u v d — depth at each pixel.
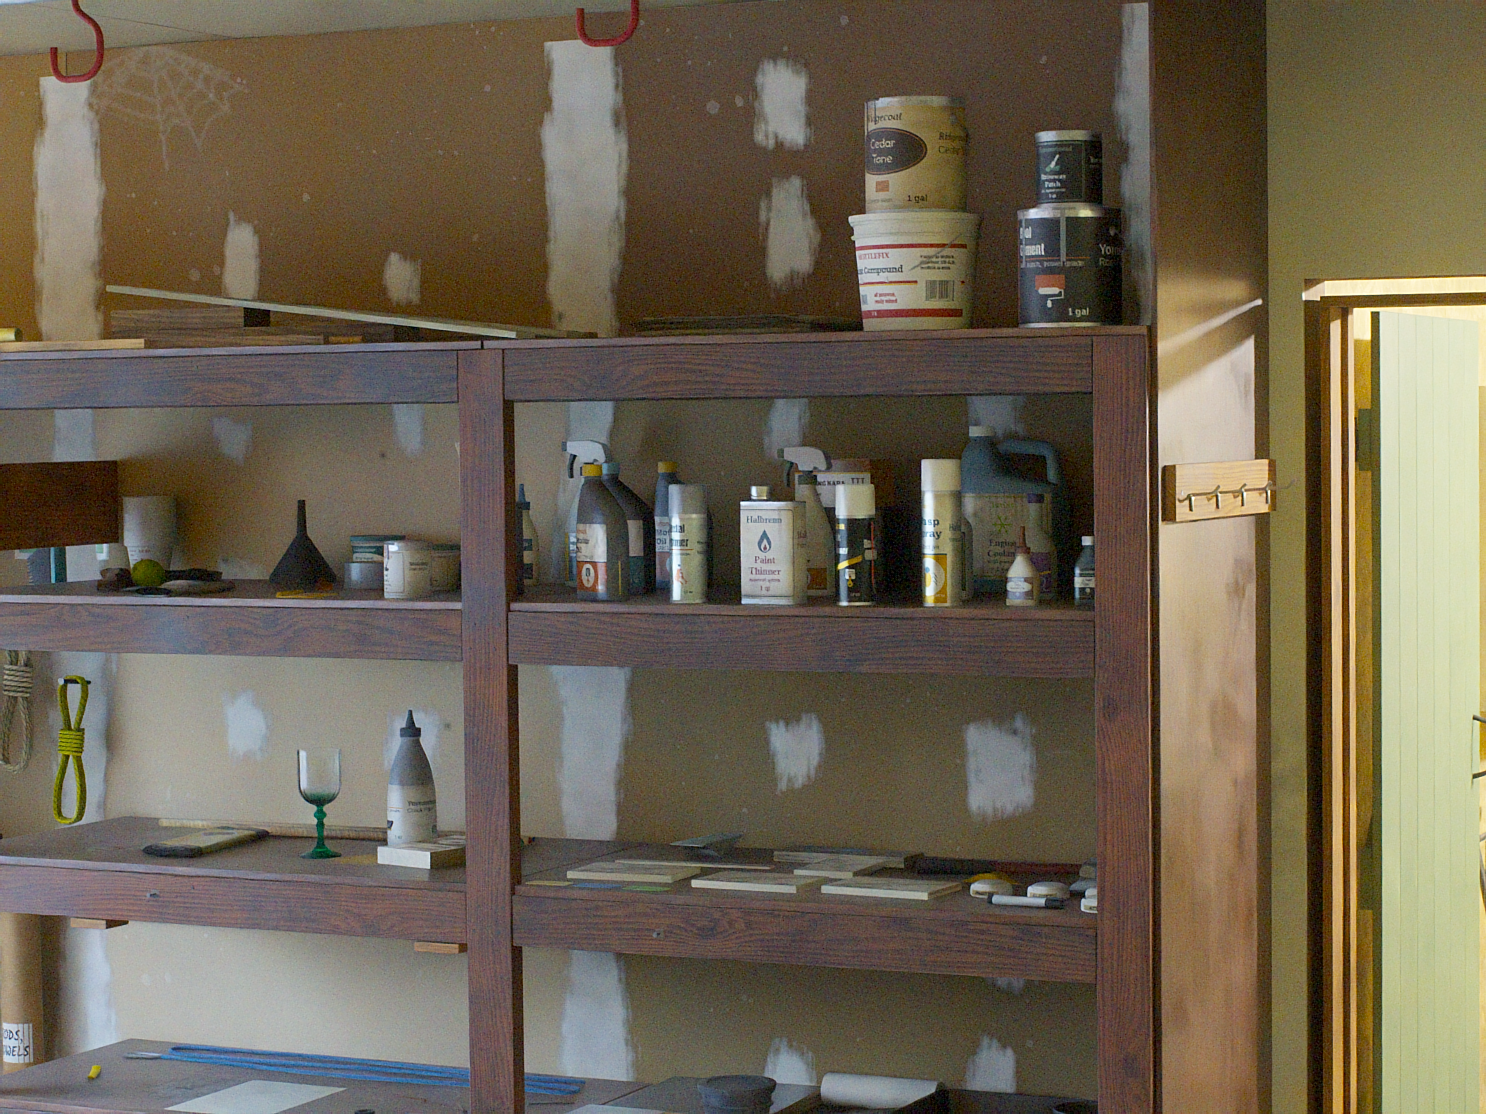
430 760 6.568
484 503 5.773
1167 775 5.321
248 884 6.019
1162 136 5.277
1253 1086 5.759
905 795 6.138
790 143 6.180
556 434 6.417
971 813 6.084
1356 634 6.639
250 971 6.773
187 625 6.051
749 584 5.634
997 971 5.405
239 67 6.690
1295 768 5.826
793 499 6.209
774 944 5.574
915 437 6.099
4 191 6.952
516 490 6.460
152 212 6.795
